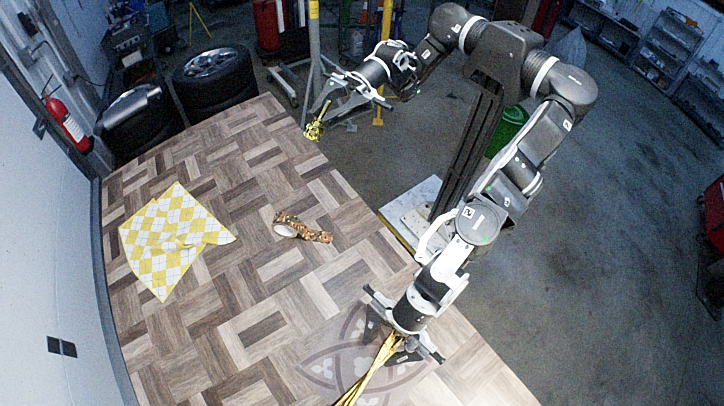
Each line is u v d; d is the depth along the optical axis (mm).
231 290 548
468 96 2439
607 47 5101
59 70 1065
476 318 1304
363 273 597
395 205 1105
